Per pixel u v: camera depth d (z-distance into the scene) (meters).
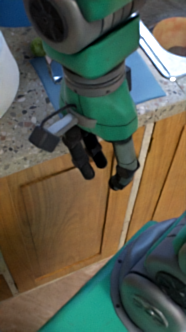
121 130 0.430
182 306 0.470
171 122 0.875
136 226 1.301
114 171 0.941
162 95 0.763
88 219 1.100
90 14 0.307
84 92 0.403
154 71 0.793
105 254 1.394
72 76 0.394
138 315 0.552
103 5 0.298
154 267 0.463
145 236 0.593
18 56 0.798
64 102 0.450
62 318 0.598
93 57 0.352
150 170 1.018
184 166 1.095
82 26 0.318
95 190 0.981
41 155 0.709
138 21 0.368
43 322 1.419
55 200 0.935
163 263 0.440
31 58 0.797
